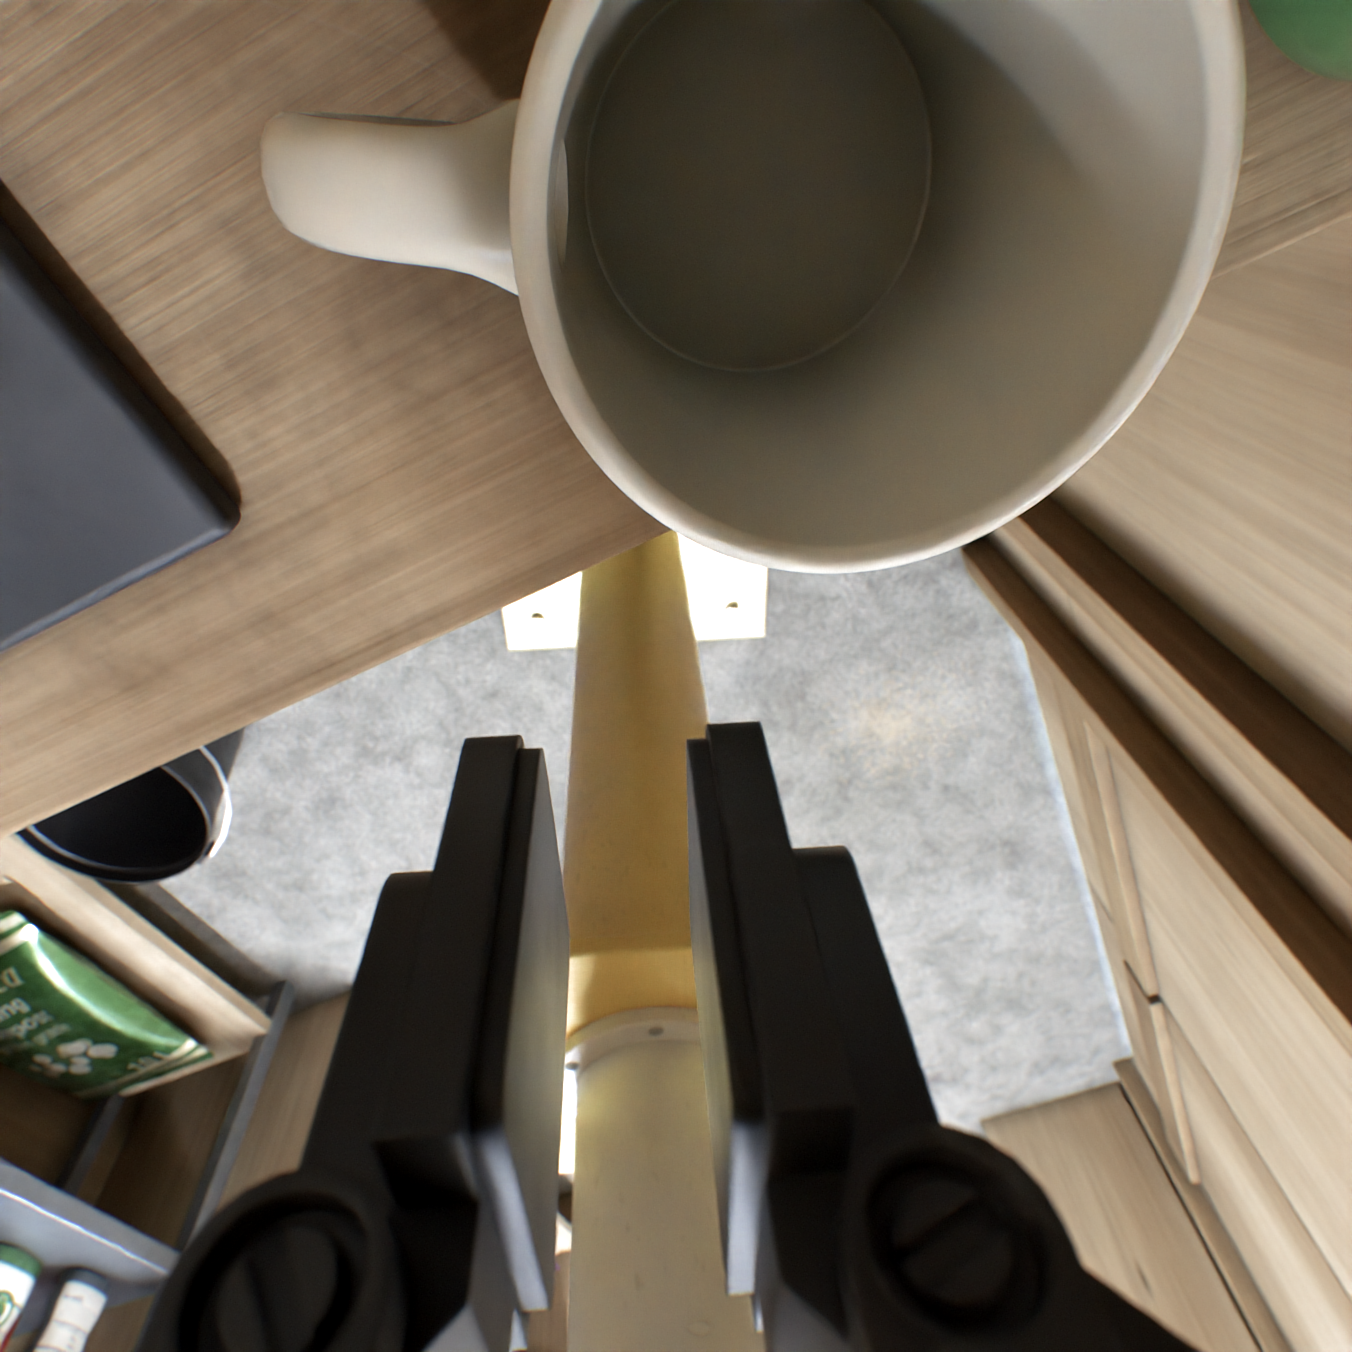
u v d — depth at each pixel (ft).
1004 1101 6.807
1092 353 0.361
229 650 0.737
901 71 0.513
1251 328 1.436
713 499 0.384
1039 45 0.369
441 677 4.248
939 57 0.469
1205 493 1.817
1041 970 5.868
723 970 0.189
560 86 0.273
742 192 0.544
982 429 0.406
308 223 0.334
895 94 0.519
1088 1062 6.554
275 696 0.767
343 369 0.612
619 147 0.526
